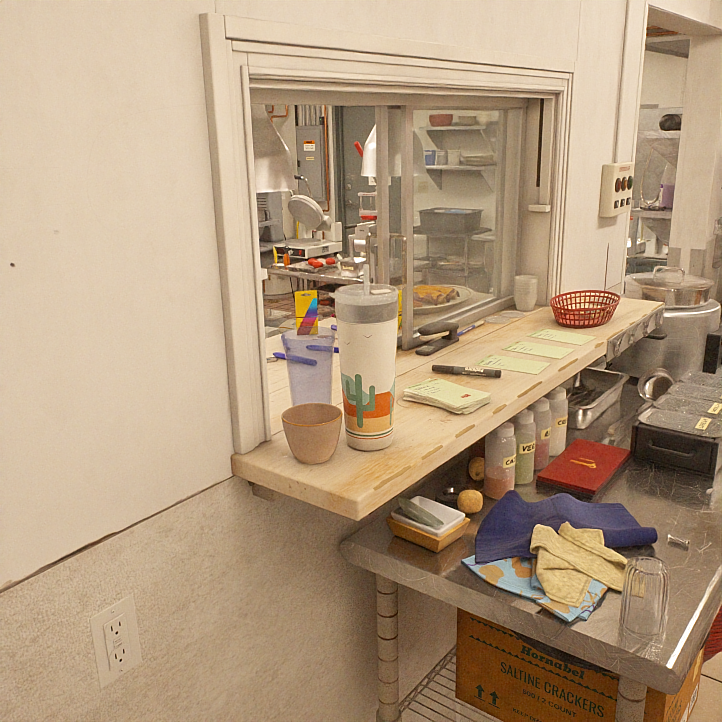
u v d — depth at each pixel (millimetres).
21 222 815
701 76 3100
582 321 1826
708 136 3141
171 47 929
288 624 1321
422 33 1344
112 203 900
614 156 2197
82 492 935
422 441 1165
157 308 980
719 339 2080
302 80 1126
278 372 1513
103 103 868
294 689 1369
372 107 7421
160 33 913
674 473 1601
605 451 1665
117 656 1018
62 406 893
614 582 1218
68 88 831
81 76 841
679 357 2099
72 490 923
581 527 1352
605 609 1161
